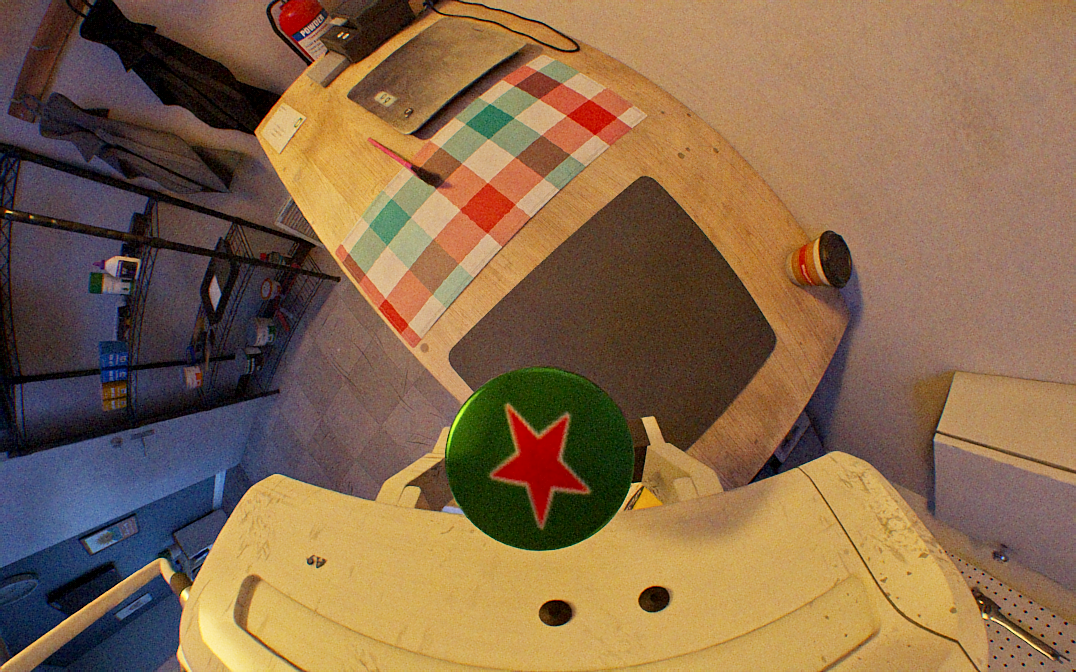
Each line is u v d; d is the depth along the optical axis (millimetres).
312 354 1401
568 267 428
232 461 1354
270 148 458
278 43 375
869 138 154
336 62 414
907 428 325
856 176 218
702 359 421
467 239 436
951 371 161
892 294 265
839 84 138
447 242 438
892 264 237
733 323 417
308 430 1418
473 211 435
